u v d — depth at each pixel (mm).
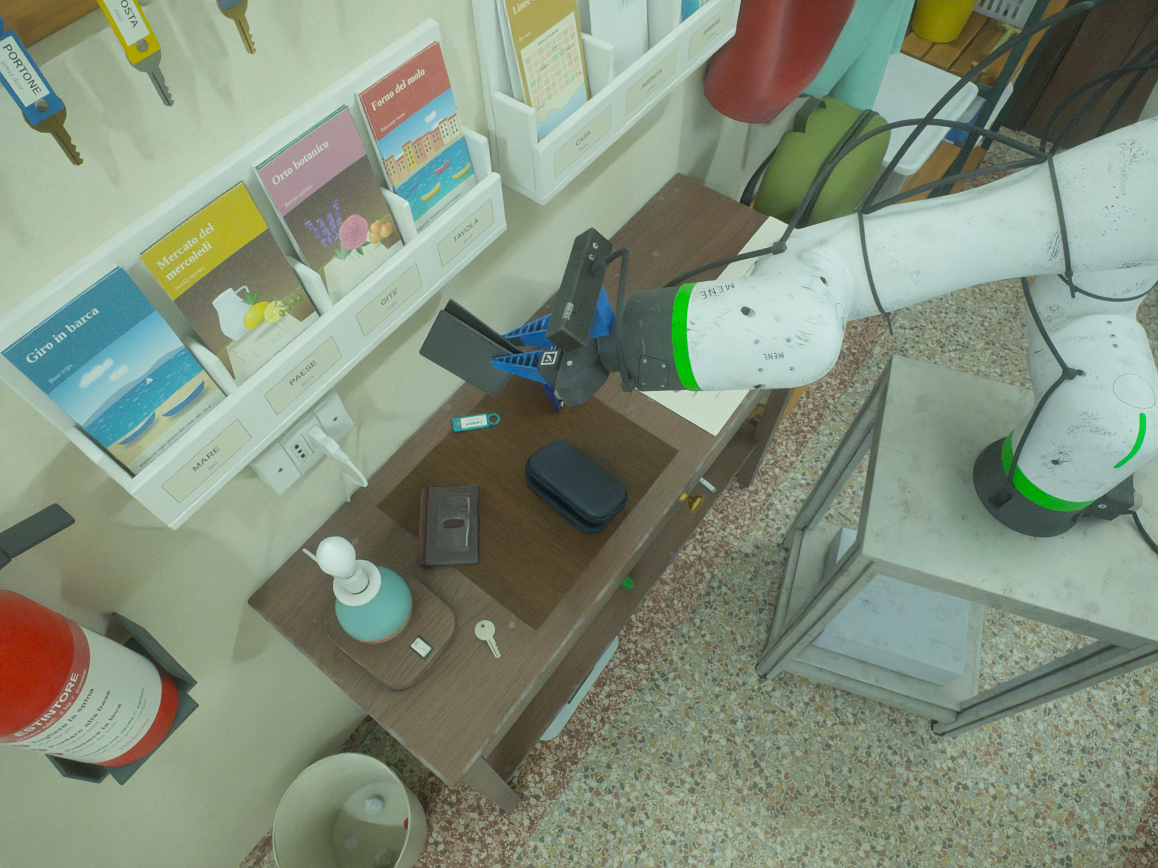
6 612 553
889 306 726
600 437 1066
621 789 1557
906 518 1044
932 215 680
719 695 1651
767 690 1655
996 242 654
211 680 993
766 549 1824
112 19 438
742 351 653
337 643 902
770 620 1735
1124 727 1600
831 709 1632
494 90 803
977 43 1875
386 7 643
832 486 1516
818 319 627
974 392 1149
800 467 1937
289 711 1242
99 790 913
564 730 1618
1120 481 910
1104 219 602
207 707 1021
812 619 1277
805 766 1574
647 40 958
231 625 963
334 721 1429
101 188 526
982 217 656
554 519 1003
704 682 1666
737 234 1266
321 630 931
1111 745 1582
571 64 847
